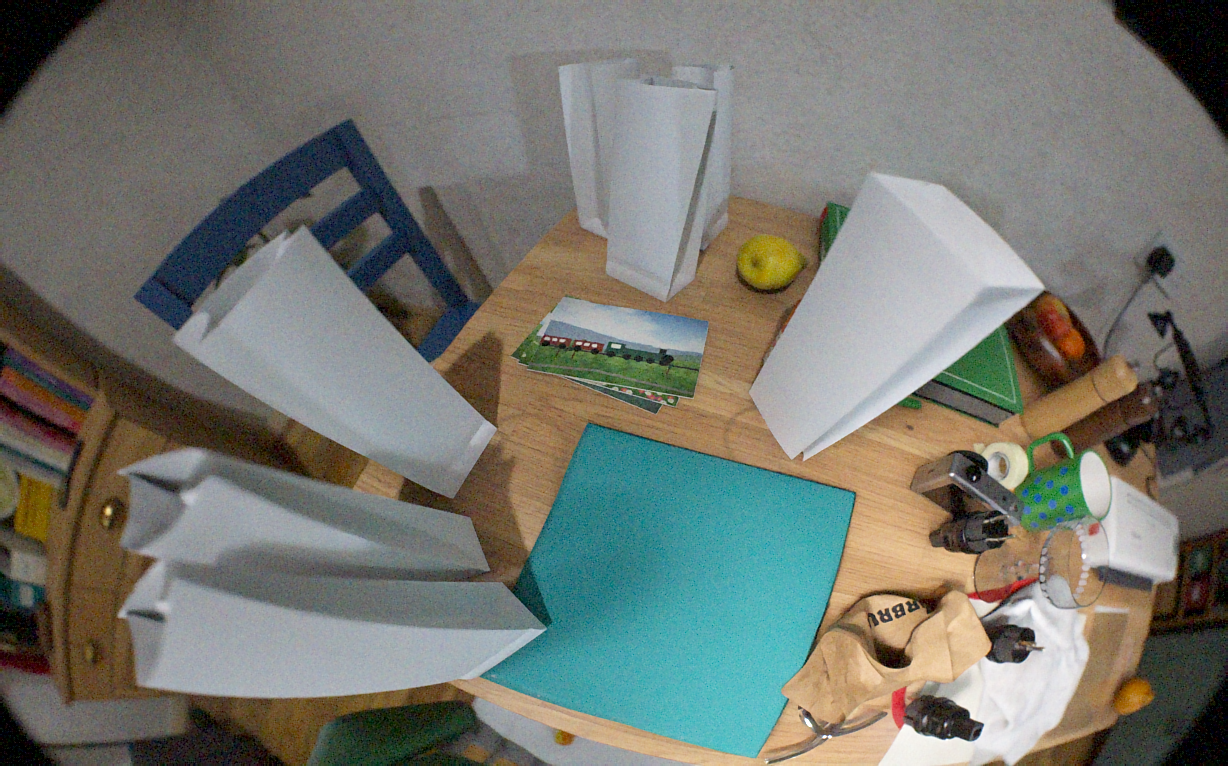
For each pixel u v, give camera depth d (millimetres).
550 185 620
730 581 258
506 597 254
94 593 256
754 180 474
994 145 225
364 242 1007
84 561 253
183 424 666
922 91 221
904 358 144
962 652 169
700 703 212
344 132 358
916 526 271
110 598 298
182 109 307
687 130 214
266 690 75
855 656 212
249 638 69
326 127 544
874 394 210
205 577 69
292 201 367
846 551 269
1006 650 145
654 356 359
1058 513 194
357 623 109
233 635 64
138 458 427
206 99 348
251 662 67
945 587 225
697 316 384
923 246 110
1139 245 152
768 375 291
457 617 198
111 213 308
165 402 683
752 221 461
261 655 71
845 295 171
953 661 172
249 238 336
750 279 366
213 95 357
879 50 198
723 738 188
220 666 57
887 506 283
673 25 266
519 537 292
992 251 98
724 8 221
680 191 268
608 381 349
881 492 289
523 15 280
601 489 298
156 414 556
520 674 238
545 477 315
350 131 366
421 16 277
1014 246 332
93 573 270
